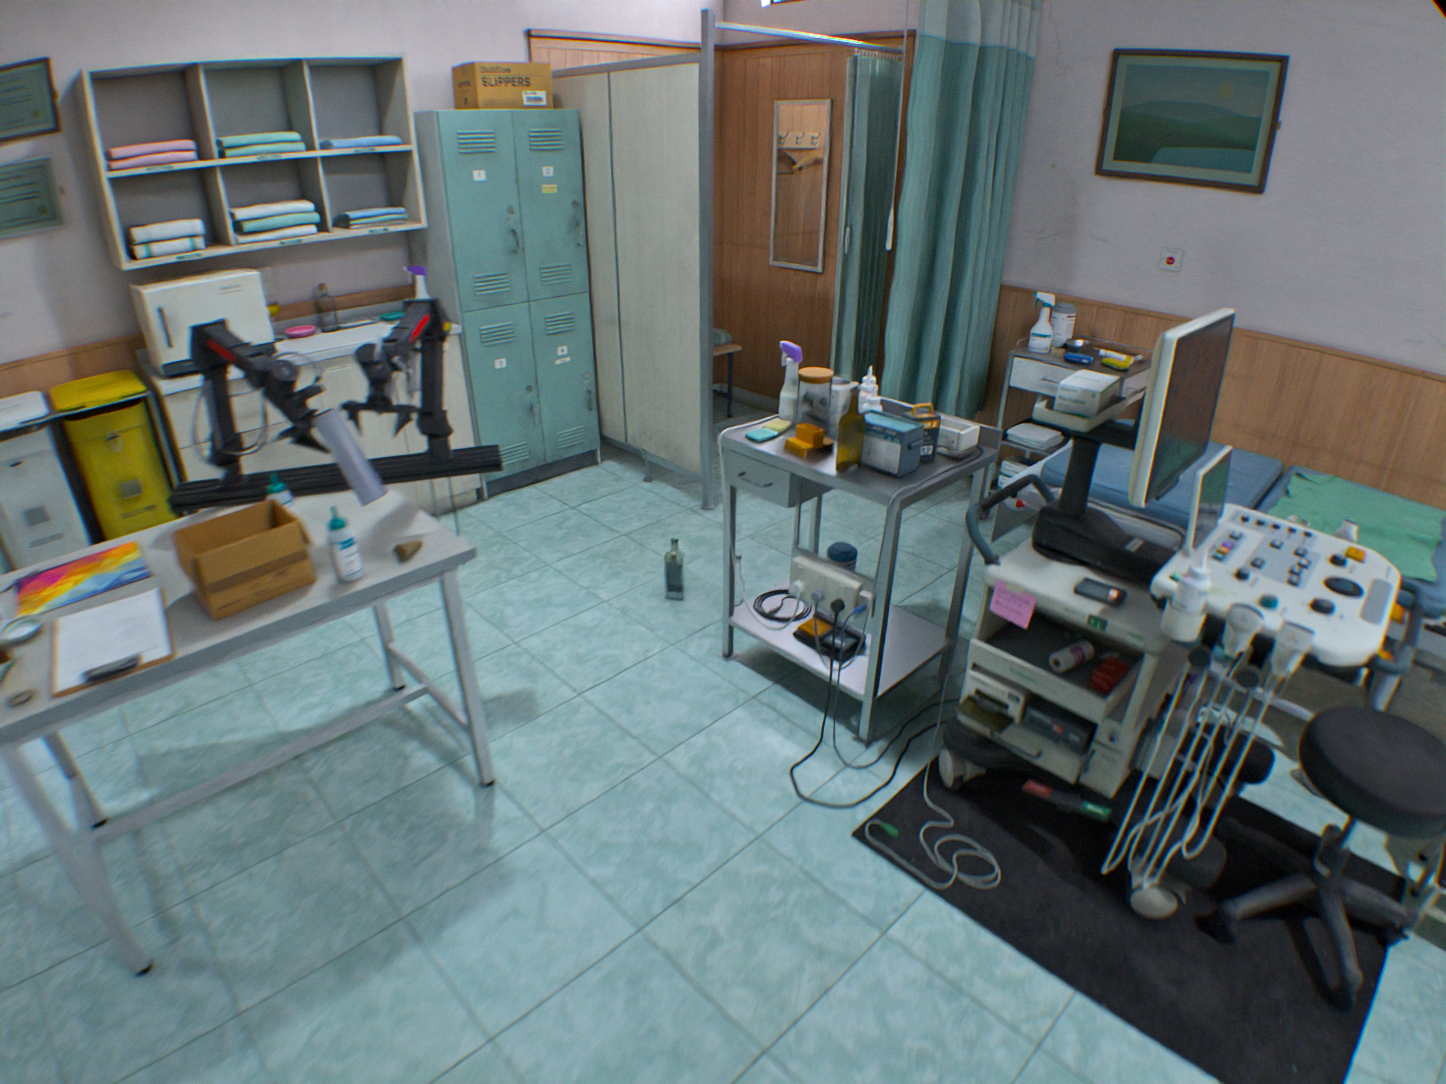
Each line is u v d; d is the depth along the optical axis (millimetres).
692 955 1701
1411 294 2472
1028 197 3406
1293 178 2630
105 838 1711
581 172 3579
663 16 3983
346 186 3233
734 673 2605
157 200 2750
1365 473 2777
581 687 2538
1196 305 3052
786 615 2611
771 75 4148
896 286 3111
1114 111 3002
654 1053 1501
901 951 1705
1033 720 1852
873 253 3891
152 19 2492
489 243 3330
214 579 1474
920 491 1950
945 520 3640
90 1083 1338
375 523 1905
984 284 3438
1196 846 1653
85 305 2709
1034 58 3105
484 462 2168
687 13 4075
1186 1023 1508
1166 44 2770
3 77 2202
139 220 2732
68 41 2320
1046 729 1832
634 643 2756
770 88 4184
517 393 3699
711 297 3264
